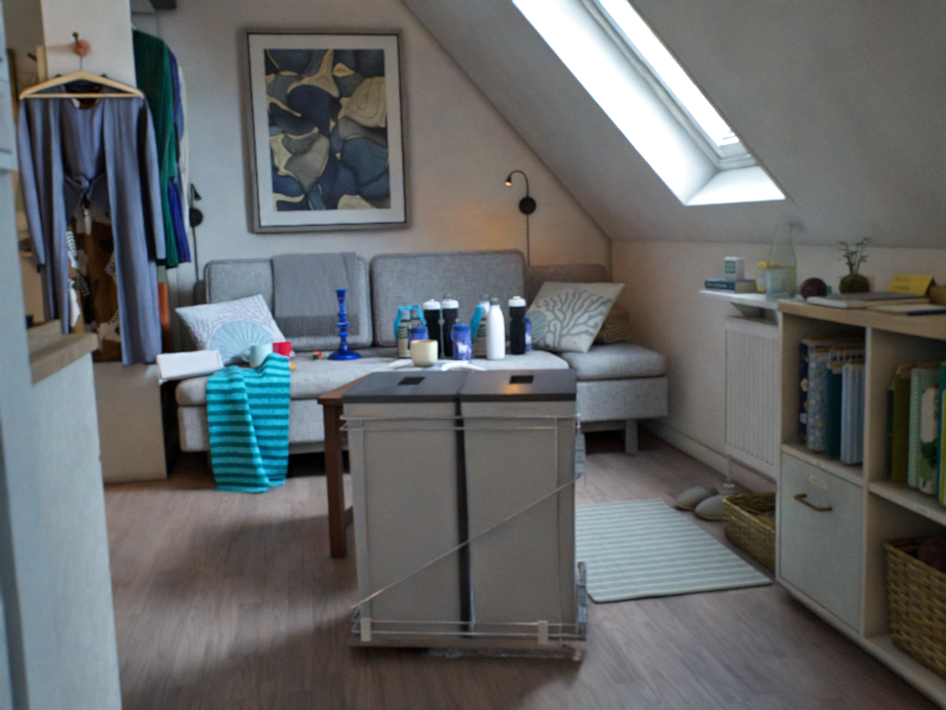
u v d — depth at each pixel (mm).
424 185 4563
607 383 3832
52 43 3499
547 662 2100
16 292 911
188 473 3854
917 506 1843
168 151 3669
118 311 3624
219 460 3568
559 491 2061
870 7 1831
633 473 3637
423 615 2143
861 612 2052
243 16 4310
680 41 2550
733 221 3253
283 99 4354
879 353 1968
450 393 2048
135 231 3546
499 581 2110
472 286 4323
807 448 2303
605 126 3538
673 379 4051
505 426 2050
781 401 2348
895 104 2007
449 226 4612
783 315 2319
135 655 2204
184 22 4267
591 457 3903
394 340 4269
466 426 2062
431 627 2146
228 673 2098
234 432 3545
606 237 4769
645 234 4212
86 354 1343
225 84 4333
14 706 880
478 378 2234
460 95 4540
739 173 3305
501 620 2124
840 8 1905
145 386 3718
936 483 1838
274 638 2269
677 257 3934
